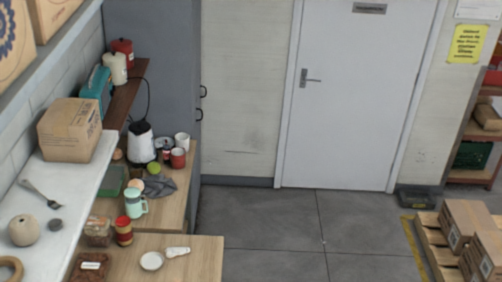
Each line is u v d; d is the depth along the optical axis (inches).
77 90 86.24
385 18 124.83
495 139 149.40
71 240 55.16
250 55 130.61
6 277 50.43
